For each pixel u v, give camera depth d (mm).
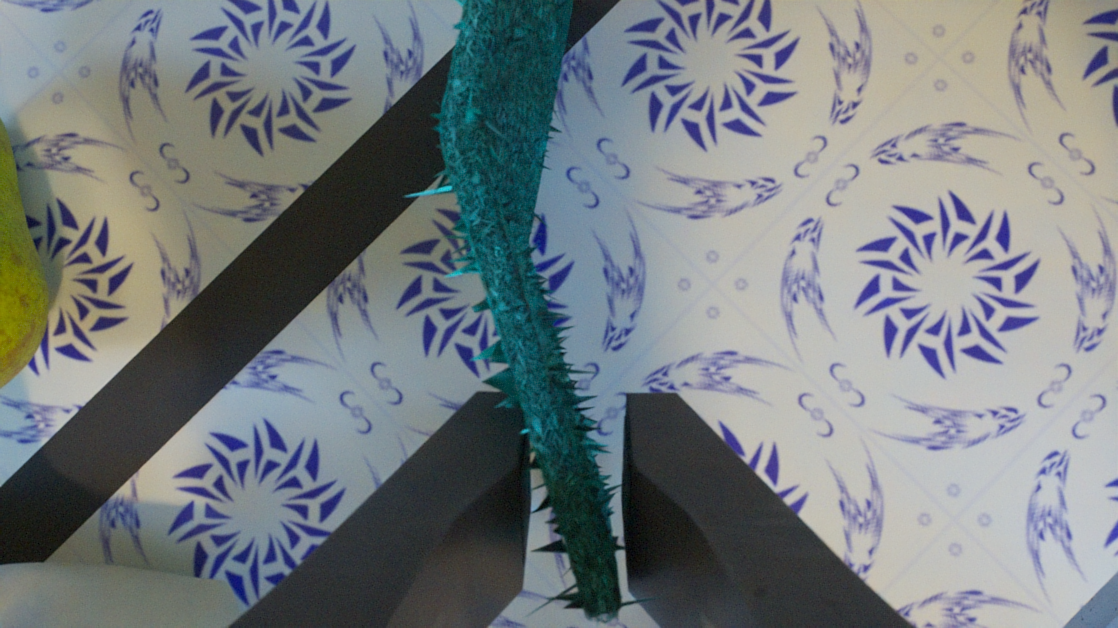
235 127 197
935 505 182
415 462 97
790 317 187
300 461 190
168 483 191
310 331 192
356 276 193
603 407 187
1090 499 180
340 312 192
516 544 103
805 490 184
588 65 194
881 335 185
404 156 194
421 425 189
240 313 193
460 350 190
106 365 194
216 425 191
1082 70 188
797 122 190
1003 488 182
